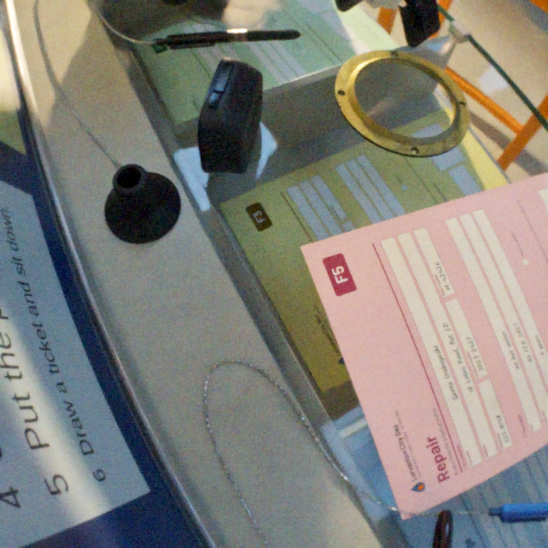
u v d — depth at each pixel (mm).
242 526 278
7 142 310
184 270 336
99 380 274
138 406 282
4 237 254
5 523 142
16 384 200
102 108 384
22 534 146
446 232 353
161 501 253
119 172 310
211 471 290
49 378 227
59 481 187
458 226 355
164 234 344
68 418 223
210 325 324
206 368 314
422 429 302
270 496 286
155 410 302
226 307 328
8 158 303
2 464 161
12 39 392
